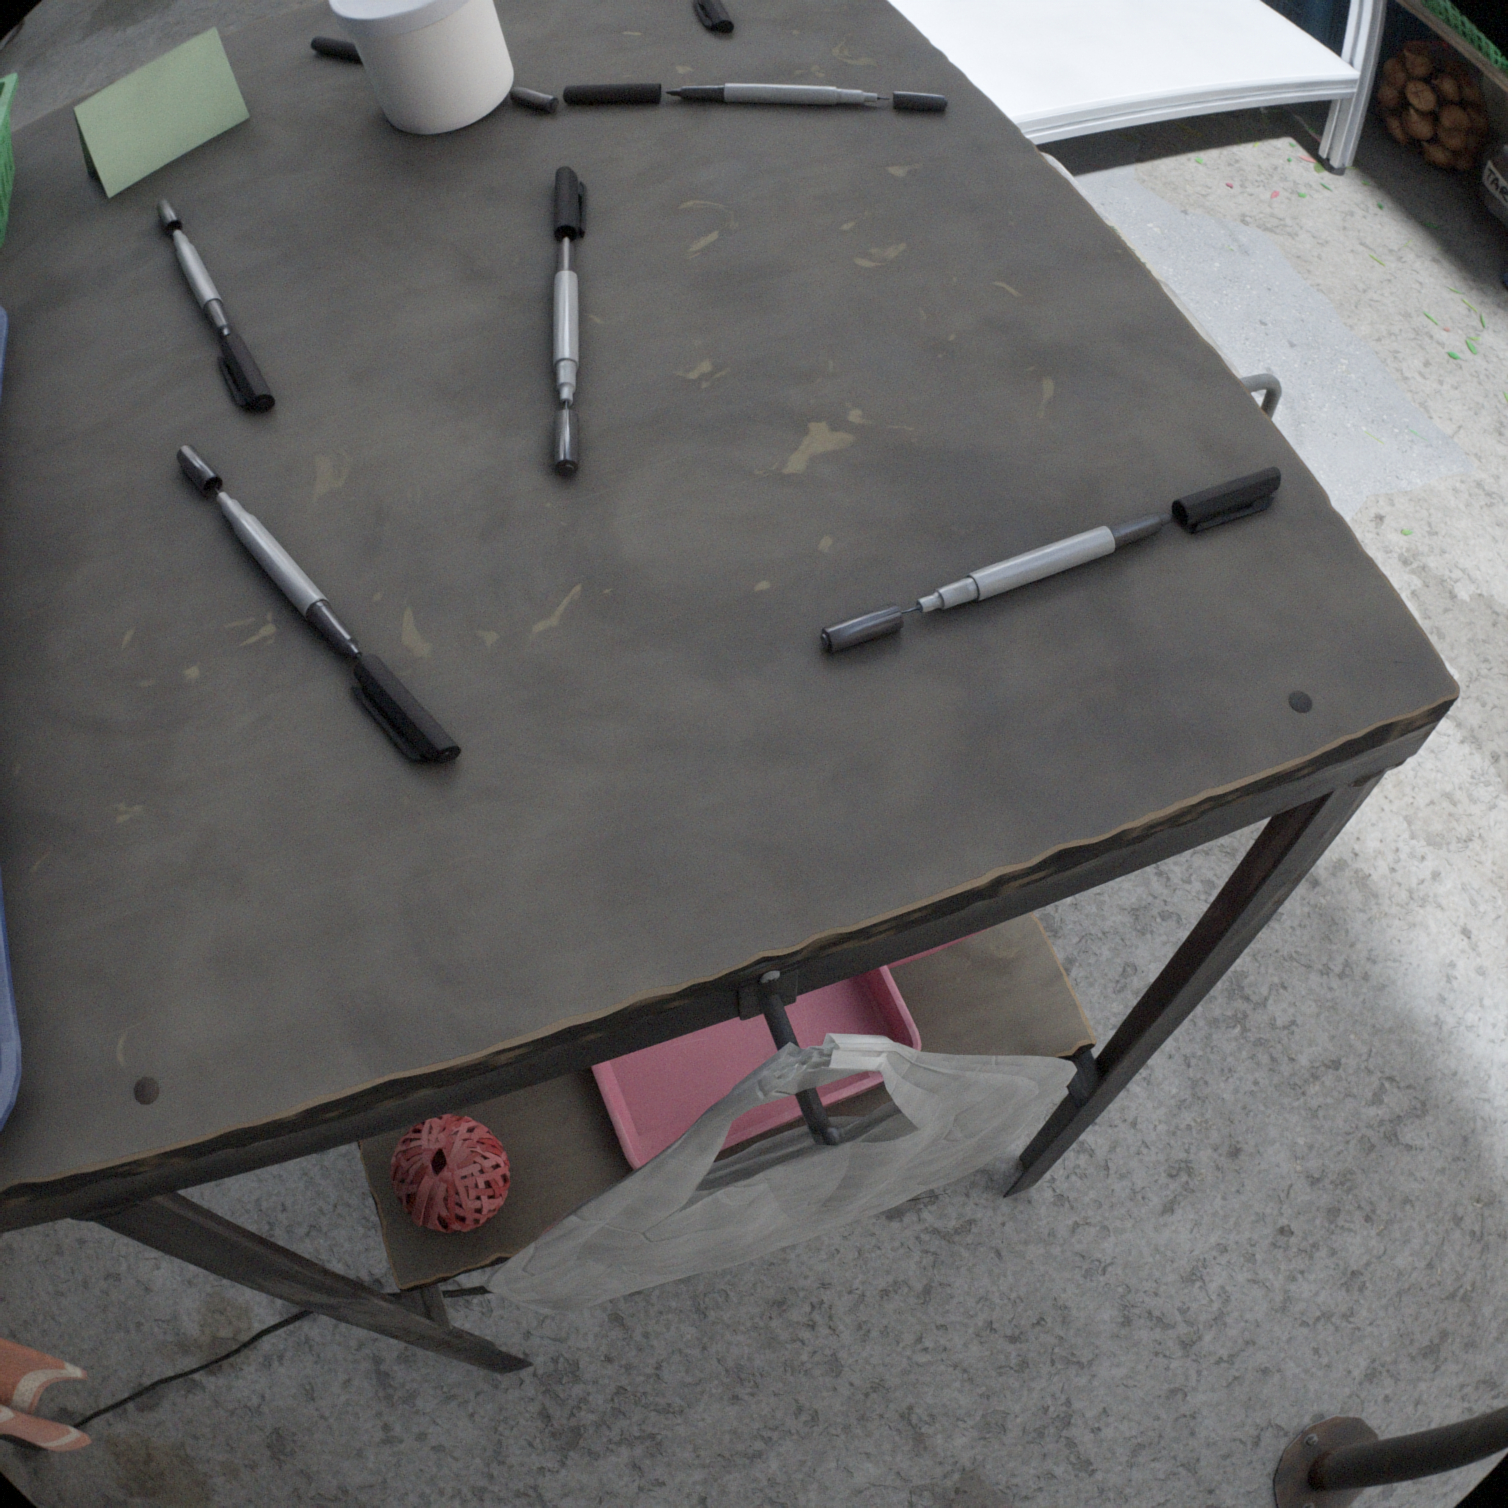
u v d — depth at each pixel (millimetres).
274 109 574
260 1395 972
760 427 445
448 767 379
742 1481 945
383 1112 354
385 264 498
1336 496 1451
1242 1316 998
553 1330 1011
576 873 362
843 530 422
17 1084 316
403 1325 670
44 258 524
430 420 451
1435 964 1154
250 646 403
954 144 536
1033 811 370
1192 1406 960
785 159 529
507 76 546
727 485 432
